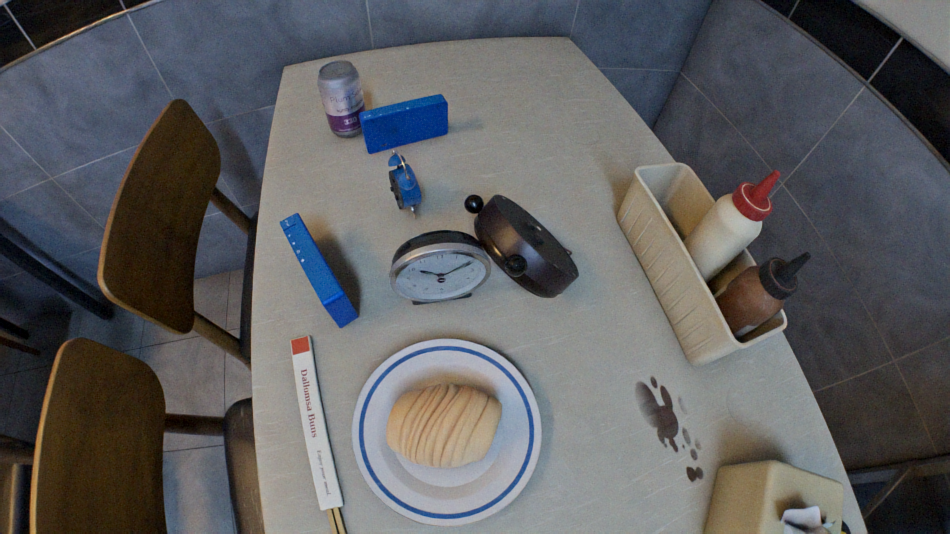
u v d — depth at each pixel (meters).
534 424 0.347
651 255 0.438
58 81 0.487
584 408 0.373
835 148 0.584
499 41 0.776
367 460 0.320
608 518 0.314
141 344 1.067
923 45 0.347
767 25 0.647
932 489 0.401
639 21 0.814
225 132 0.786
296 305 0.415
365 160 0.543
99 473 0.295
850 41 0.474
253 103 0.751
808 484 0.248
